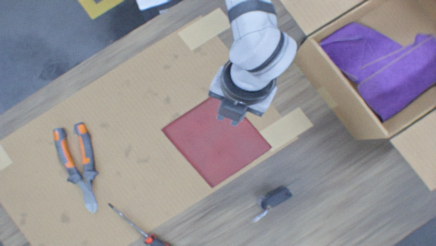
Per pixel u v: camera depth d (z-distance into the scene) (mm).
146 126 833
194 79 840
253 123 834
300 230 821
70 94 839
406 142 669
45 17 1726
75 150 830
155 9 1027
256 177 828
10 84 1706
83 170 808
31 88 1705
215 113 829
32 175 826
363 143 833
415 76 817
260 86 508
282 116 837
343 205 825
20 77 1708
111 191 824
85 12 1728
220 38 847
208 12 851
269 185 827
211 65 842
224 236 820
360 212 824
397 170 830
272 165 830
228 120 828
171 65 842
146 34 847
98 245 817
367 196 826
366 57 825
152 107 836
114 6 1730
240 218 823
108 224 820
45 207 822
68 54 1715
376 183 828
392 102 816
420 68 820
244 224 822
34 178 826
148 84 839
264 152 824
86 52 1716
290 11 680
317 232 821
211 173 821
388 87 818
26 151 829
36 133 832
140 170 827
